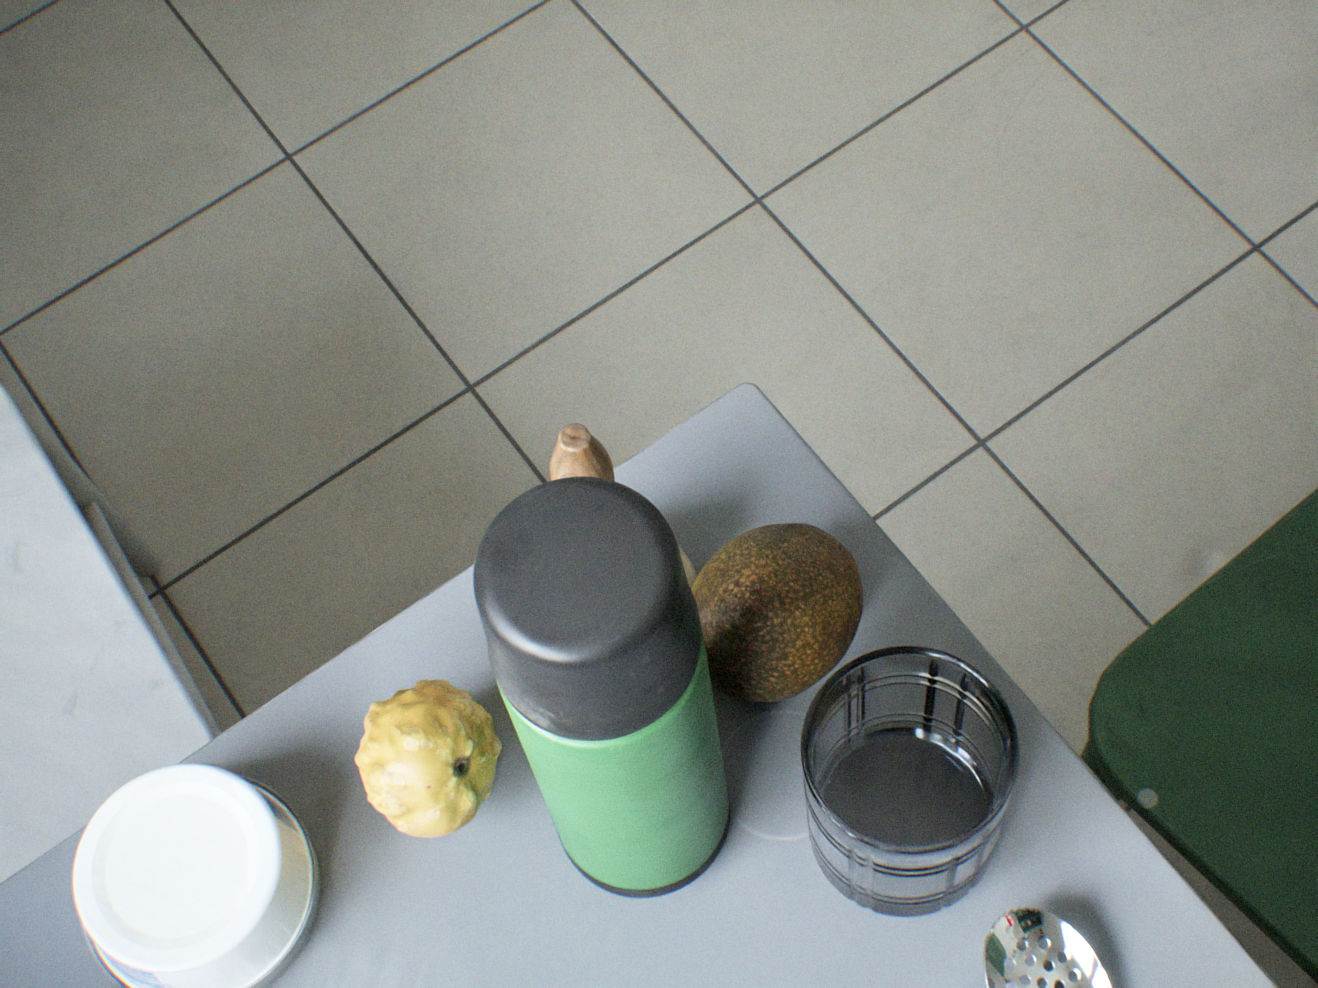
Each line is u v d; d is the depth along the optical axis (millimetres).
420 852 896
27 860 1209
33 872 903
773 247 1910
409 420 1851
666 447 980
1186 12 2004
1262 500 1758
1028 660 1706
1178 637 1226
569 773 739
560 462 811
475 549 1787
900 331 1859
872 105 1977
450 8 2068
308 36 2063
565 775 743
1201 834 1170
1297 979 1571
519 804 903
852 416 1822
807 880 879
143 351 1904
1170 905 863
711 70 2010
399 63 2040
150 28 2083
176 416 1869
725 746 909
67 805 1224
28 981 880
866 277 1888
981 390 1826
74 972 881
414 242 1939
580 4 2059
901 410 1822
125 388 1886
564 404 1848
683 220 1930
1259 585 1238
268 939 852
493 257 1925
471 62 2034
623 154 1970
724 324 1875
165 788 867
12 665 1268
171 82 2048
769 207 1931
